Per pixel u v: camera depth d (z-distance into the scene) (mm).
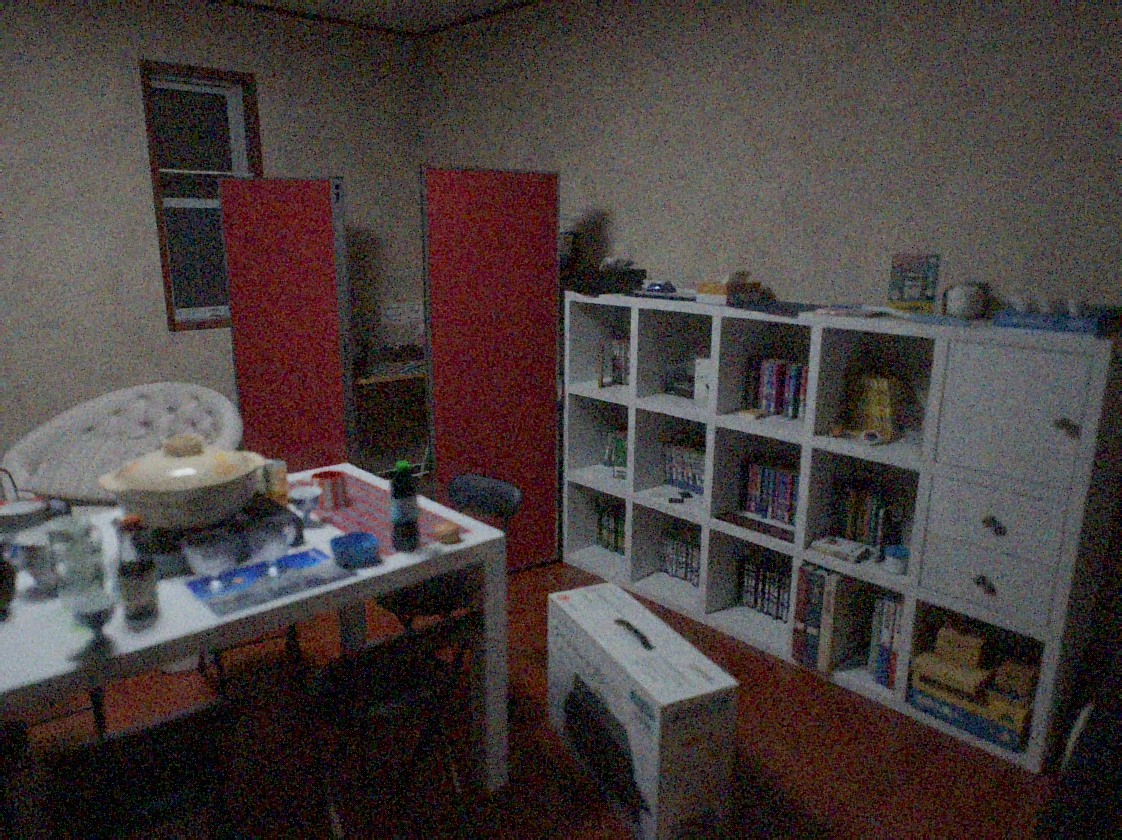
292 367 3819
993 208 2322
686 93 3046
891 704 2468
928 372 2521
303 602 1620
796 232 2797
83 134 3335
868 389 2538
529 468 3329
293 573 1724
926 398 2538
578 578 3367
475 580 1963
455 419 3096
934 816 2016
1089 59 2098
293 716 2409
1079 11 2097
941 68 2367
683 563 3259
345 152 4105
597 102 3384
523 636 2888
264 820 1988
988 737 2254
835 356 2527
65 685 1350
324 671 1825
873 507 2614
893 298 2381
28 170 3232
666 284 2993
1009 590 2159
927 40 2383
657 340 3087
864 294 2650
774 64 2759
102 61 3332
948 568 2273
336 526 1993
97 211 3419
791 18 2688
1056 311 2013
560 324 3756
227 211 3697
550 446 3364
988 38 2263
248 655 2748
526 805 2045
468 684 2583
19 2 3115
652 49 3131
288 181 3607
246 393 3899
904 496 2642
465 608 3096
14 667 1353
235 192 3668
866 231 2612
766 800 2069
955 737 2330
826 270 2736
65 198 3333
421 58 4252
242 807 2031
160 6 3436
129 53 3391
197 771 1488
